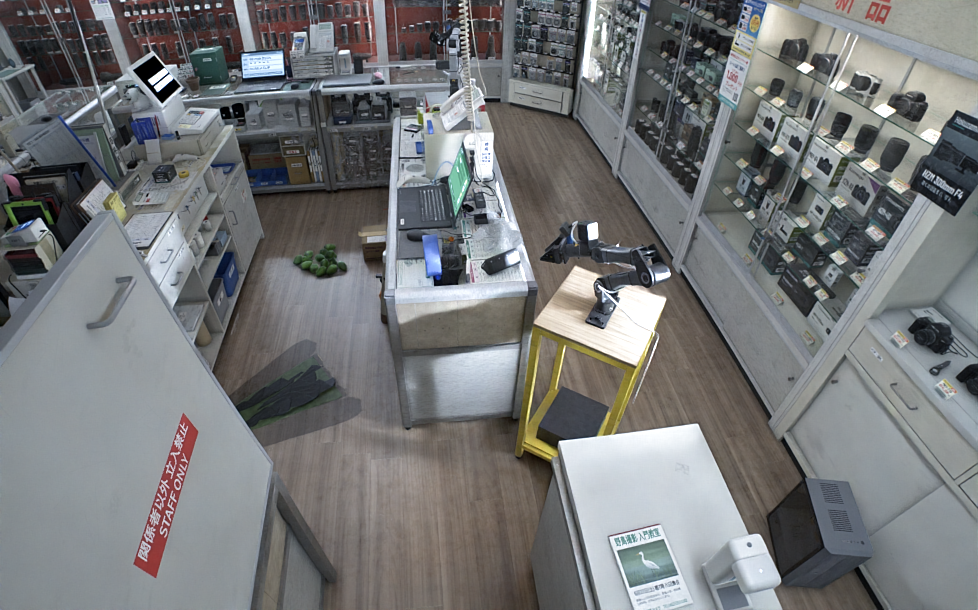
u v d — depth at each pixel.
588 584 1.137
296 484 2.228
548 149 4.970
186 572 0.825
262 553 1.167
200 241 2.654
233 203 3.099
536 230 3.852
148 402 0.805
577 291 1.899
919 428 1.604
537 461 2.363
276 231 3.781
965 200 1.400
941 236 1.619
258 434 2.422
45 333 0.592
